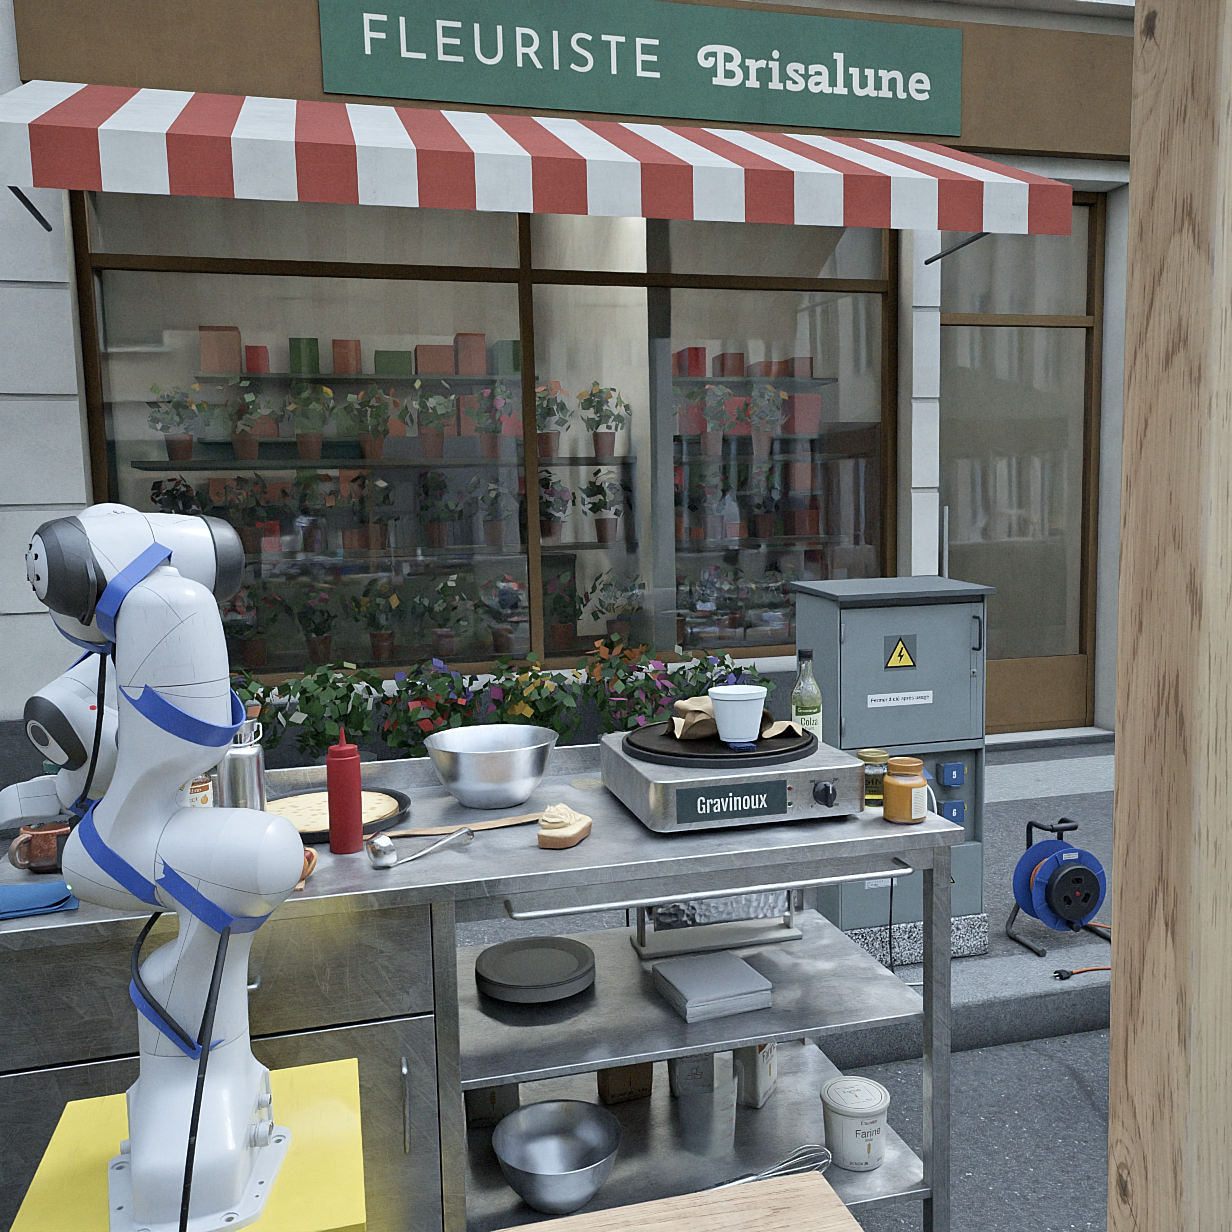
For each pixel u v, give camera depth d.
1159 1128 0.415
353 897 1.624
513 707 4.333
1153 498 0.401
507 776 2.013
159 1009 1.125
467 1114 2.177
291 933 1.628
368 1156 1.689
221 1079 1.149
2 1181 1.560
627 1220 0.798
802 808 1.895
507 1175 1.896
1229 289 0.372
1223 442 0.377
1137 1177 0.428
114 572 1.131
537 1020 1.949
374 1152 1.691
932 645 3.065
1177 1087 0.405
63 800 1.509
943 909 1.906
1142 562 0.408
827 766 1.906
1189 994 0.397
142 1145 1.097
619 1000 2.020
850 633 2.998
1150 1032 0.417
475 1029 1.921
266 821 1.141
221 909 1.113
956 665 3.090
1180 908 0.398
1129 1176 0.433
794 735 2.085
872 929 3.090
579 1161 2.025
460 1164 1.728
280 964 1.628
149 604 1.102
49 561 1.112
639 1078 2.266
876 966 2.144
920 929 3.128
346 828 1.804
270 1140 1.161
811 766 1.909
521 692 4.476
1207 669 0.384
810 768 1.896
